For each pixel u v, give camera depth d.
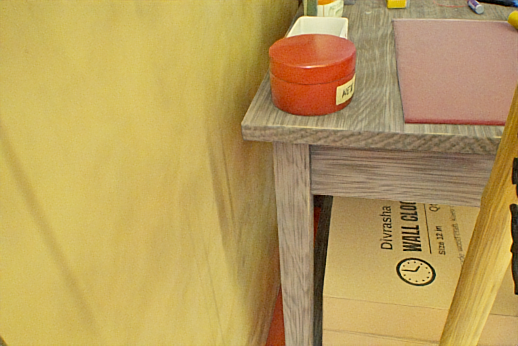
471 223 0.915
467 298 0.531
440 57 0.643
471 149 0.496
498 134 0.485
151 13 0.425
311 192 0.634
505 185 0.426
